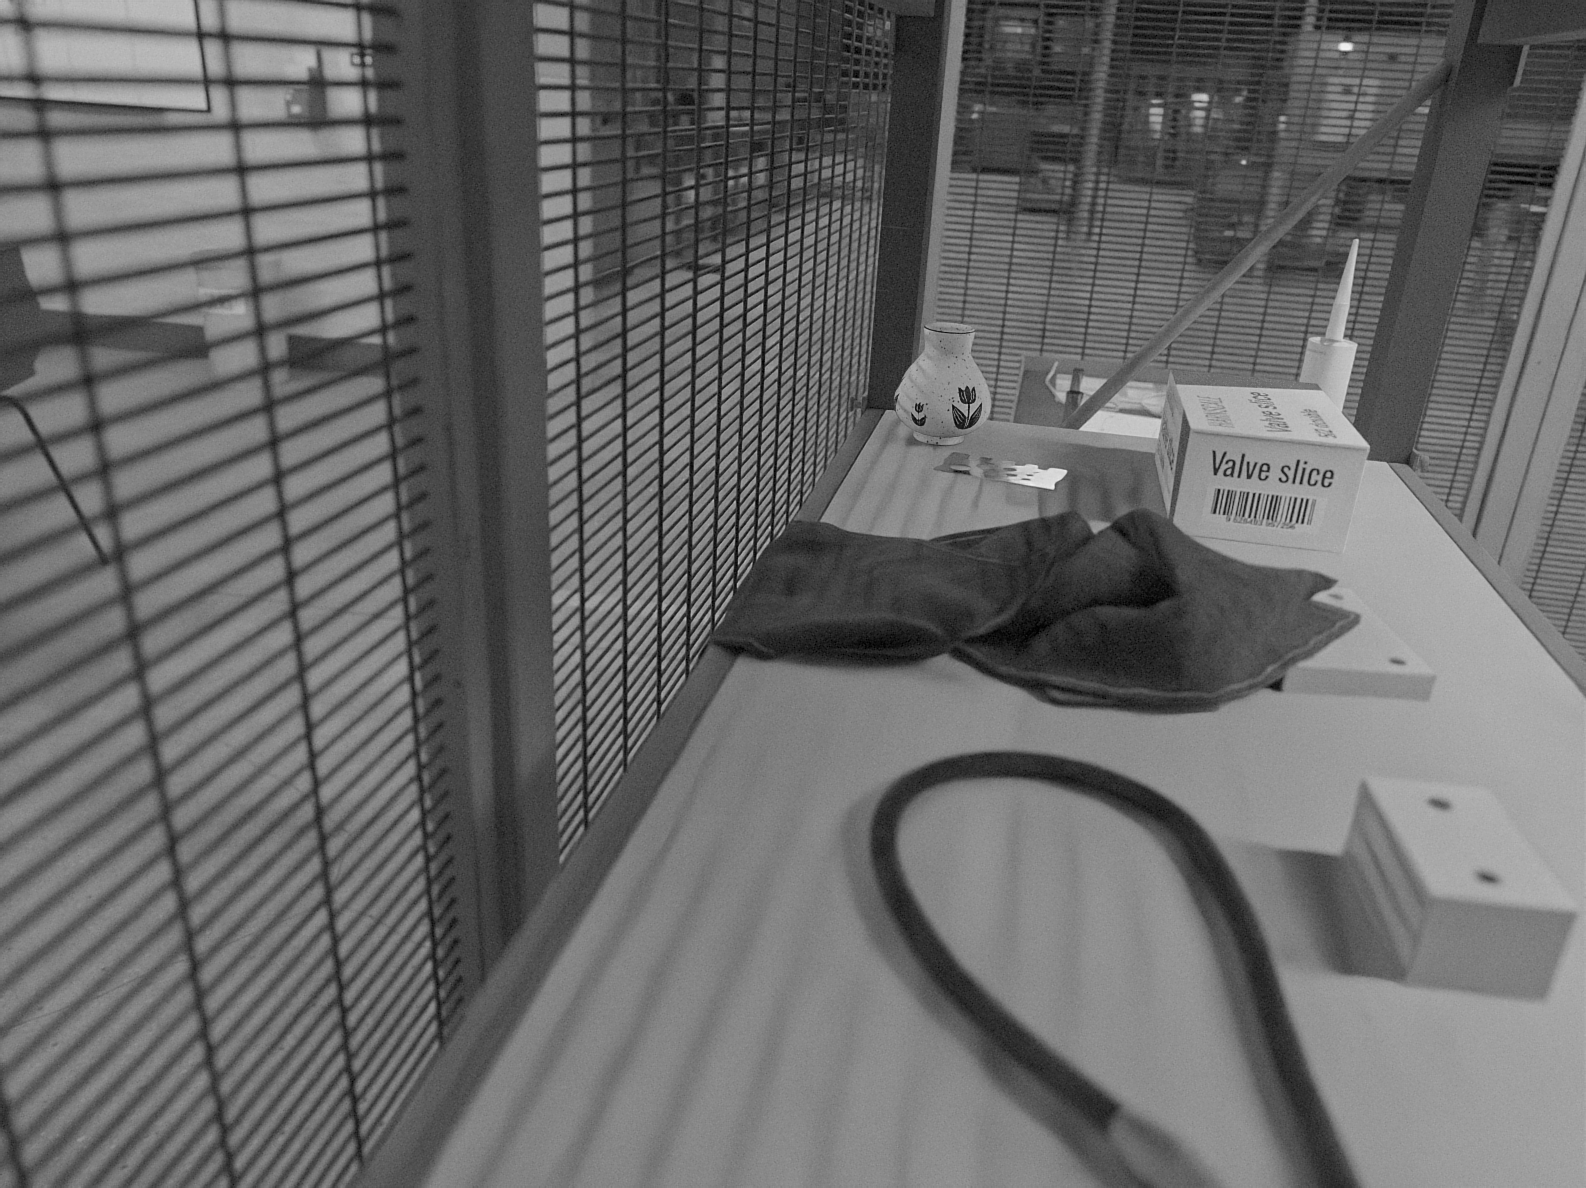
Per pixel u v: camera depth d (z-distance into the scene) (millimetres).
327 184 4796
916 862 492
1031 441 1096
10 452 308
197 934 408
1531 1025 423
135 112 4849
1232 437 848
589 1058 385
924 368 1043
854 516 880
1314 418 896
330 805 481
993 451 1058
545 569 608
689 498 936
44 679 329
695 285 871
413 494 528
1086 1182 352
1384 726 623
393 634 512
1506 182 16554
